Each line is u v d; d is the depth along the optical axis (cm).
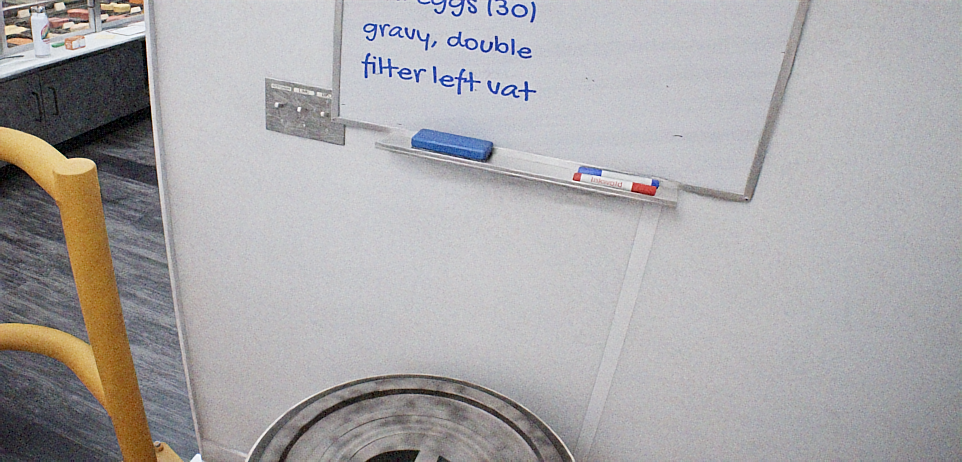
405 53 107.4
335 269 129.6
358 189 121.0
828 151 94.4
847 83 90.2
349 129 116.9
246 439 160.6
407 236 121.6
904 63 86.9
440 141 105.3
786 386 110.3
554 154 106.2
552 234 112.7
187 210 136.0
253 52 117.0
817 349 106.1
